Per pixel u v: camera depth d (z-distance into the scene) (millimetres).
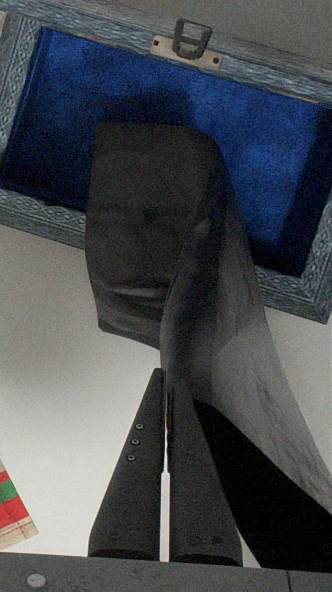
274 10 790
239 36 795
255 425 569
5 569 454
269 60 654
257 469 693
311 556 629
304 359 811
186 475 495
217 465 673
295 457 586
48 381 837
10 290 834
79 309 829
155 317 791
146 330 801
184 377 545
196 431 516
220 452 702
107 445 836
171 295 616
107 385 832
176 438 515
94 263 774
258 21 792
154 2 800
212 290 600
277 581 447
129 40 643
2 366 841
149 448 508
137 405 830
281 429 595
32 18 649
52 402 838
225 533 470
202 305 589
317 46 789
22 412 842
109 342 828
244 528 619
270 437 576
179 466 500
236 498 656
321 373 811
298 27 789
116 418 833
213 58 637
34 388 839
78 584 448
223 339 581
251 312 643
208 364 558
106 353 830
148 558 466
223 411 550
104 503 486
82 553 847
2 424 845
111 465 837
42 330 834
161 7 800
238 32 795
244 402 572
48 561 456
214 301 594
